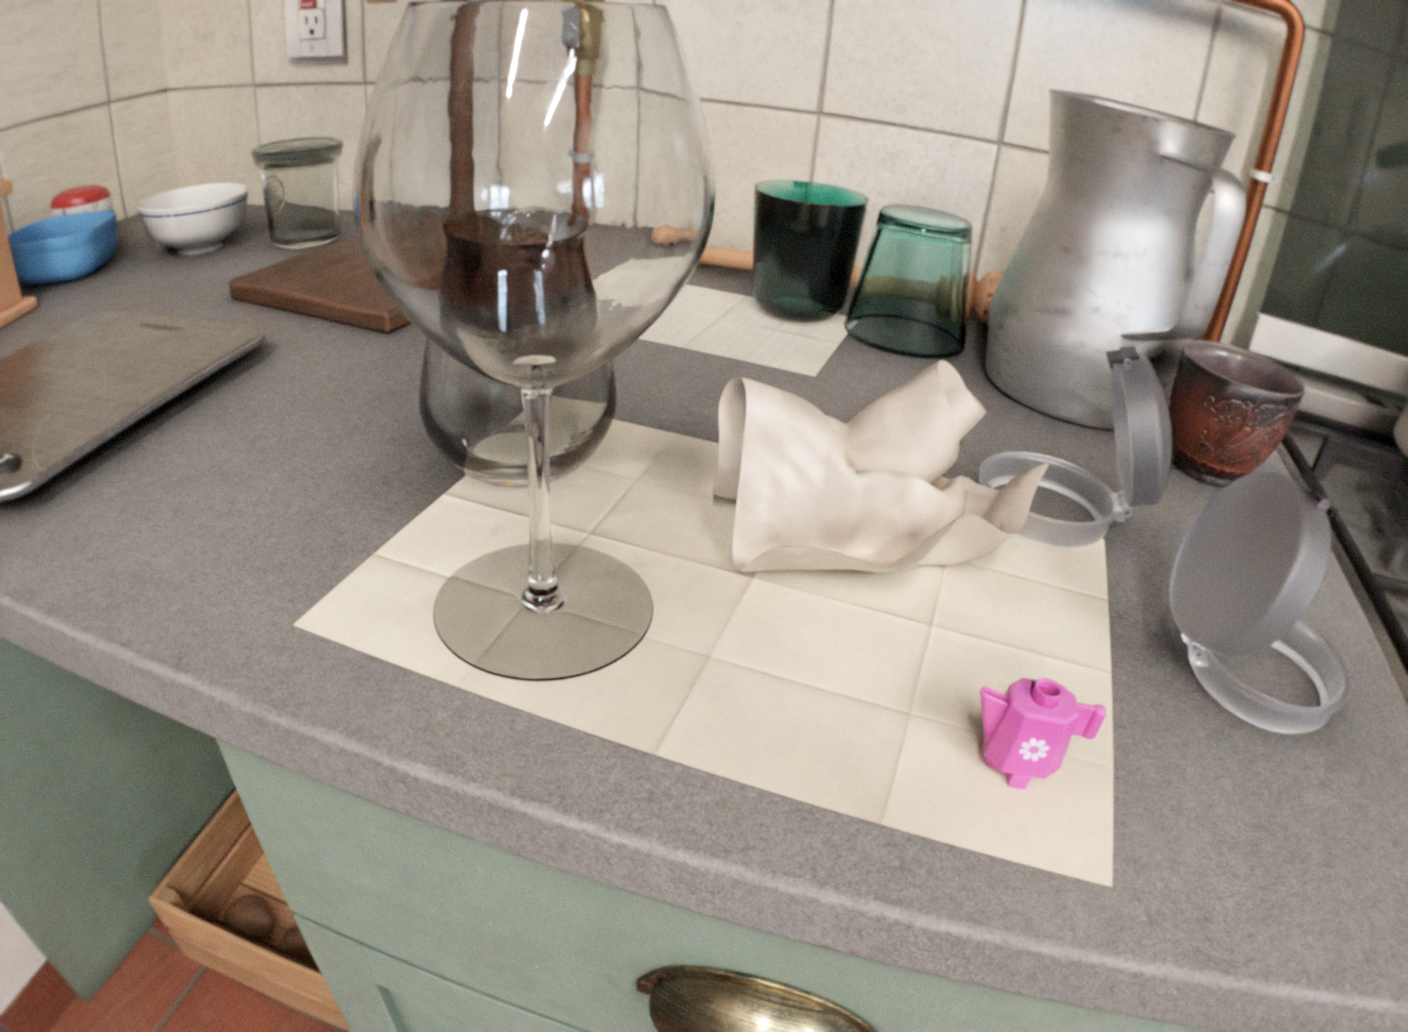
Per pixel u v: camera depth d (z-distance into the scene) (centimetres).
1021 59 61.0
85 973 95.2
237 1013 99.5
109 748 96.6
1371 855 24.9
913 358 58.0
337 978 45.1
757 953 30.0
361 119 79.9
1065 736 26.0
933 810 26.5
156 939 106.3
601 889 30.5
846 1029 30.5
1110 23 57.3
